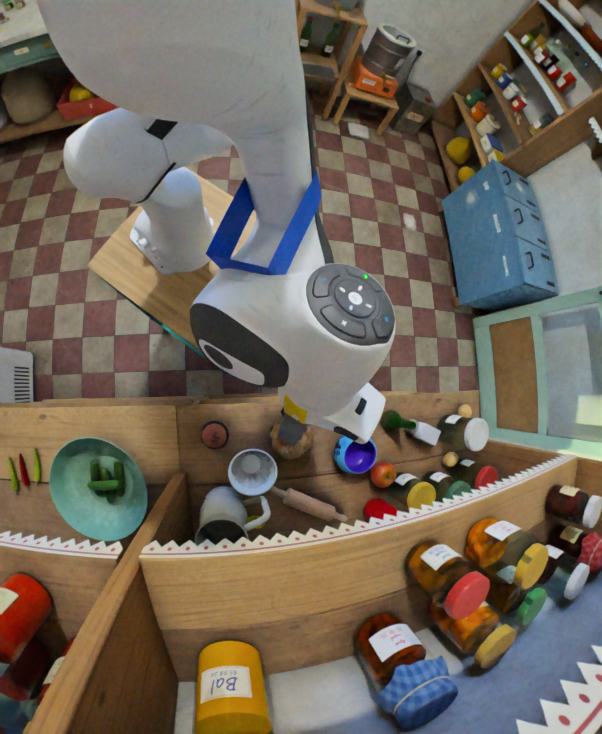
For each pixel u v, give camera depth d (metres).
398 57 0.998
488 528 0.324
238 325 0.201
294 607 0.287
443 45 0.980
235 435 0.625
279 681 0.268
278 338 0.197
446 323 1.731
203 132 0.253
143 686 0.160
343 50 1.157
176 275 0.581
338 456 0.632
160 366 1.319
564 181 1.008
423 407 0.745
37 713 0.058
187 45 0.051
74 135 0.194
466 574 0.242
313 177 0.191
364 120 1.637
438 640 0.310
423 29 0.894
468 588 0.225
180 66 0.059
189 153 0.274
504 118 1.236
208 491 0.609
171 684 0.222
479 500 0.357
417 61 1.164
